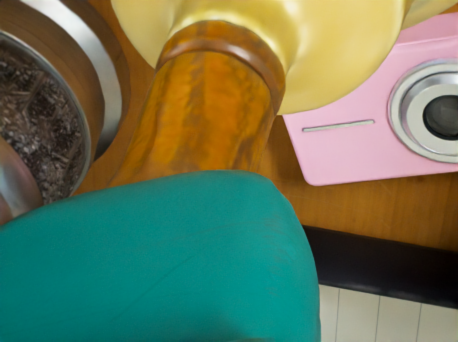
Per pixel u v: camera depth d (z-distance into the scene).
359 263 0.460
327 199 0.470
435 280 0.455
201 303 0.078
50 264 0.086
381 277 0.454
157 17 0.162
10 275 0.086
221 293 0.078
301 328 0.079
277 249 0.082
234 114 0.134
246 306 0.077
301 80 0.166
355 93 0.408
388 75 0.401
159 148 0.127
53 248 0.088
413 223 0.469
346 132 0.420
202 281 0.080
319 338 0.087
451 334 0.493
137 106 0.460
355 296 0.491
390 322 0.496
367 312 0.495
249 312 0.076
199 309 0.077
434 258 0.465
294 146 0.429
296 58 0.158
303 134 0.424
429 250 0.469
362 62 0.166
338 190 0.466
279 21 0.151
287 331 0.076
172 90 0.135
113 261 0.084
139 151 0.128
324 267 0.457
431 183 0.455
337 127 0.418
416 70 0.395
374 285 0.450
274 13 0.151
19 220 0.093
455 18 0.398
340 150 0.426
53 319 0.080
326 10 0.156
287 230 0.085
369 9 0.159
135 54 0.445
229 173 0.092
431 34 0.394
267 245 0.082
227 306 0.077
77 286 0.083
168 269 0.082
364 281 0.452
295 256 0.083
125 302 0.080
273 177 0.469
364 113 0.413
